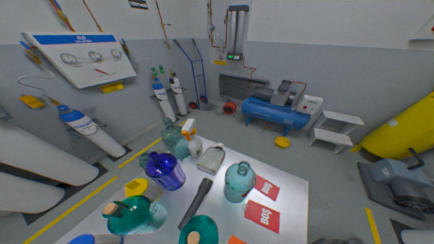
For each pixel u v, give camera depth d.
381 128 1.311
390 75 1.164
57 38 0.823
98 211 0.372
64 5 0.854
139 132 1.749
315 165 1.444
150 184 0.365
